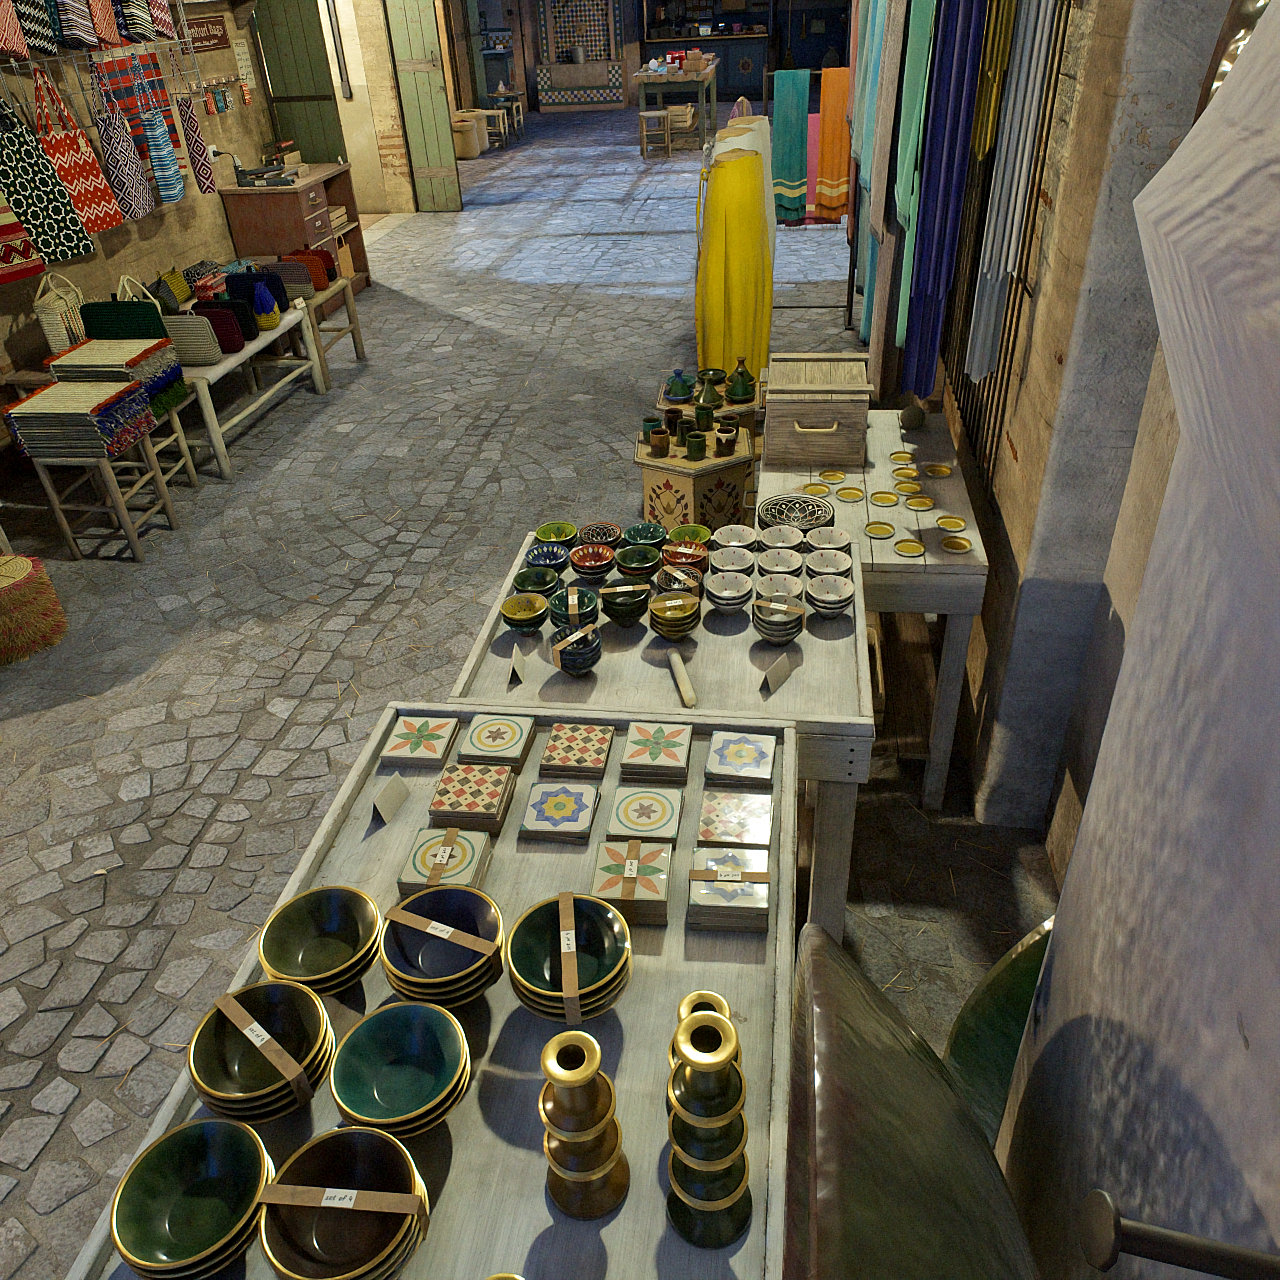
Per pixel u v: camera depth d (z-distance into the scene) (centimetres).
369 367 565.7
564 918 111.5
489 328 615.4
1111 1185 26.5
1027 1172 35.0
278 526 405.1
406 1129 99.1
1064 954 31.7
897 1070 21.8
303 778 276.9
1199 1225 20.7
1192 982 21.6
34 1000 220.3
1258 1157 18.3
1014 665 222.6
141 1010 216.0
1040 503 201.2
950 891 232.0
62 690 317.3
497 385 530.8
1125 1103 25.6
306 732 293.3
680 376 354.3
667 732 147.7
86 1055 207.5
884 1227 17.4
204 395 424.3
